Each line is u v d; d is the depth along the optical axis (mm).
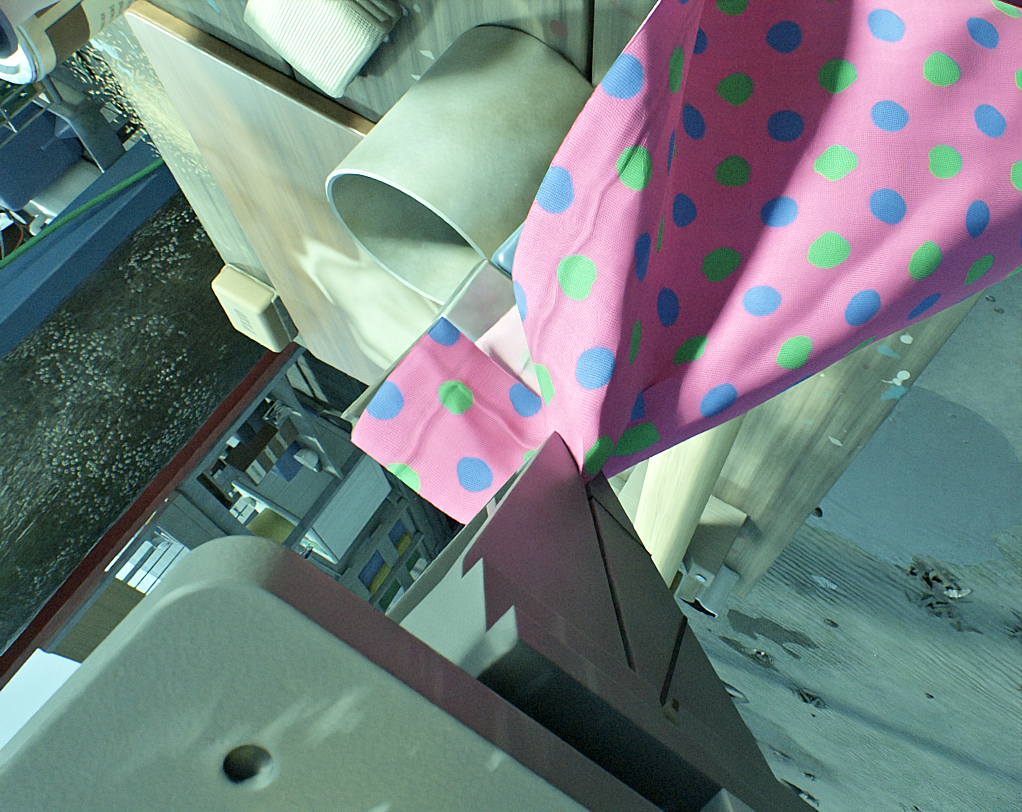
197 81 641
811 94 205
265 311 961
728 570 940
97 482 2070
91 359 2082
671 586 875
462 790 63
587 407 164
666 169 176
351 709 61
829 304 185
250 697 59
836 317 186
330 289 840
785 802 106
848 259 187
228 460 4209
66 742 58
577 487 156
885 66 203
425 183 406
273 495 5024
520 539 118
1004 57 208
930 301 203
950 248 196
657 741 84
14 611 1997
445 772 63
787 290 184
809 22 209
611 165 166
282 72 602
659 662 121
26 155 2555
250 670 59
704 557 779
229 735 60
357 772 62
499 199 420
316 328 956
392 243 487
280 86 596
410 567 7033
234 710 59
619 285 165
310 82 594
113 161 2599
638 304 172
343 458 5146
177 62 634
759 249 193
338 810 62
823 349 187
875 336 199
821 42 207
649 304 182
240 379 2370
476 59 442
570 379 166
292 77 604
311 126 609
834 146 199
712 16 216
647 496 599
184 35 606
